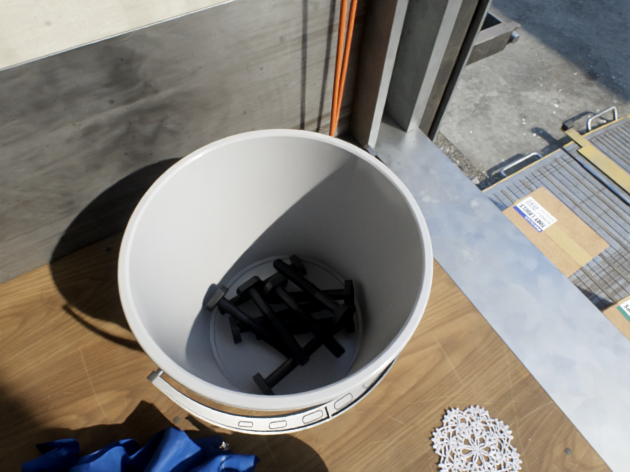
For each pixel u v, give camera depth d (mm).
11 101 401
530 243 641
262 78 547
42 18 364
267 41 506
